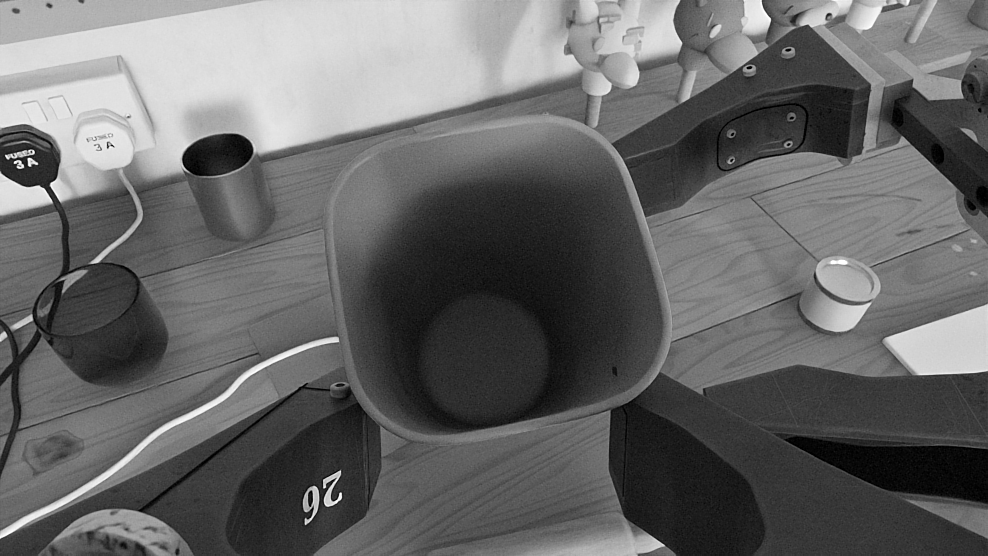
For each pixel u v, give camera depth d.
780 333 0.605
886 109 0.199
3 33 0.573
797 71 0.206
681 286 0.642
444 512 0.490
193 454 0.108
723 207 0.720
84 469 0.509
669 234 0.690
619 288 0.150
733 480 0.104
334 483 0.126
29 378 0.563
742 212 0.715
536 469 0.513
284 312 0.612
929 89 0.195
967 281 0.651
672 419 0.121
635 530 0.454
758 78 0.209
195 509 0.092
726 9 0.701
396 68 0.777
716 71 0.871
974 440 0.118
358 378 0.122
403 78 0.790
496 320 0.226
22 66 0.618
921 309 0.626
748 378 0.139
